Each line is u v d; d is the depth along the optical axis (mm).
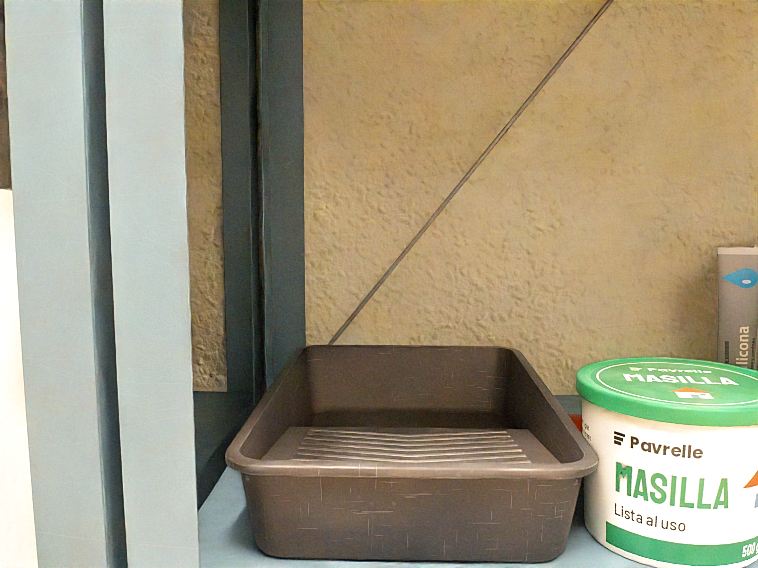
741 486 366
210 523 436
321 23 699
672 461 367
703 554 372
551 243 717
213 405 681
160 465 335
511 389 619
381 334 735
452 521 381
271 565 387
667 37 688
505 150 707
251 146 674
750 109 694
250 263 681
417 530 383
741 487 366
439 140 709
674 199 707
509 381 633
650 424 370
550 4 689
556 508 378
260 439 443
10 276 355
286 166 701
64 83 315
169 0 309
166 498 337
